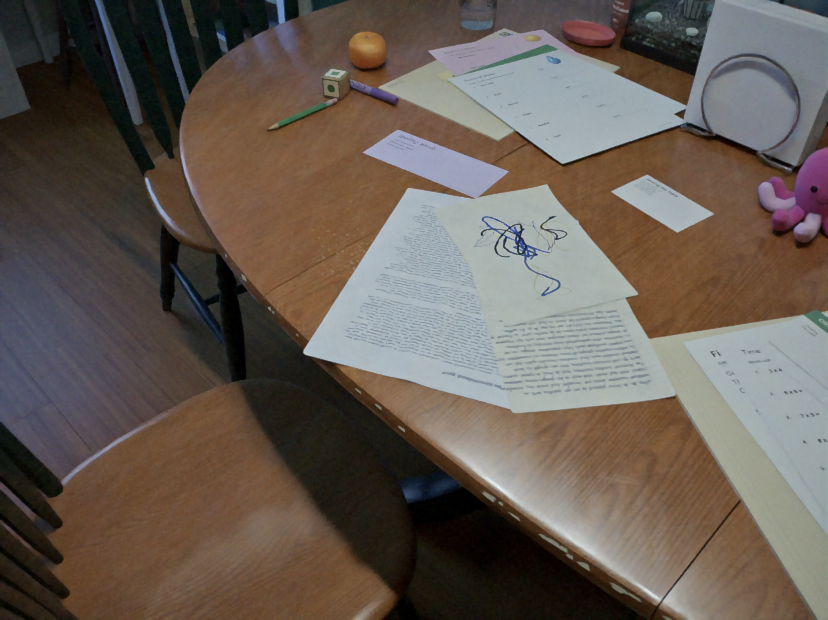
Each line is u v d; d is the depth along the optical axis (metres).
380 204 0.871
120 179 2.306
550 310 0.729
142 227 2.116
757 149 0.934
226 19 1.484
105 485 0.939
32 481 0.898
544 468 0.592
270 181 0.910
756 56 0.873
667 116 1.016
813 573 0.520
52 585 0.792
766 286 0.756
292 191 0.893
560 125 0.999
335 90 1.062
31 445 1.542
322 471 0.950
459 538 1.376
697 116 0.977
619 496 0.572
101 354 1.738
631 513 0.561
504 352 0.687
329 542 0.881
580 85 1.088
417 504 1.347
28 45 2.912
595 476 0.586
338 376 0.681
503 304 0.735
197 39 2.487
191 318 1.829
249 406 1.033
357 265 0.786
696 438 0.613
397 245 0.810
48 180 2.305
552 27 1.267
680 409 0.636
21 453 0.873
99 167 2.360
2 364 1.716
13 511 0.781
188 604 0.828
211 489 0.943
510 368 0.672
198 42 2.495
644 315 0.725
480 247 0.805
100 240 2.071
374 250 0.804
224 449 0.987
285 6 1.525
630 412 0.634
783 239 0.815
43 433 1.565
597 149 0.951
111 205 2.200
